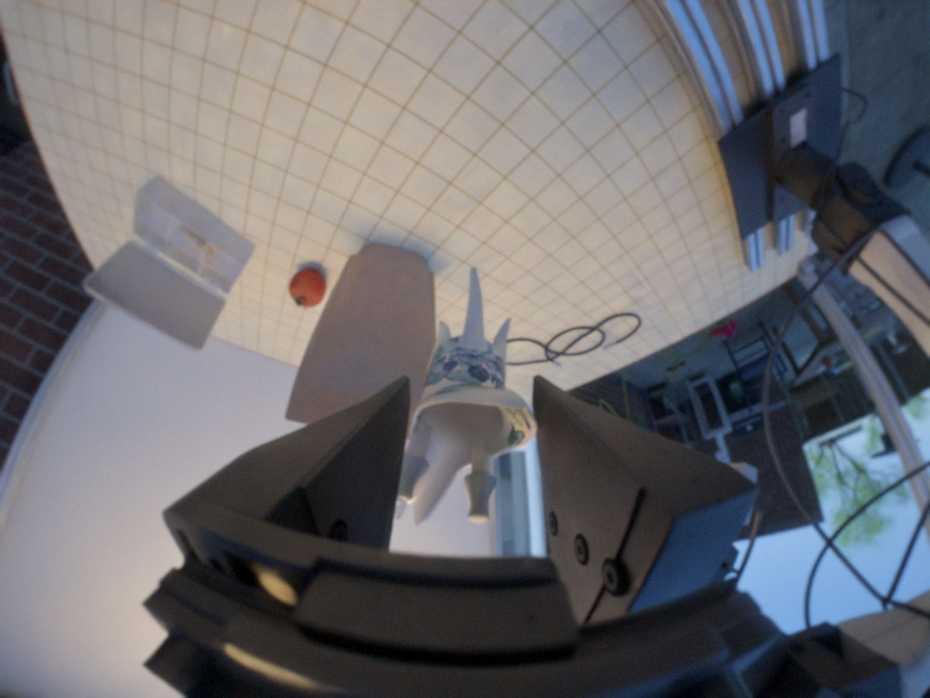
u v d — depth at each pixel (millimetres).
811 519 75
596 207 309
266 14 120
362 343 291
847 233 105
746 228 259
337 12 133
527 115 223
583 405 69
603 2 122
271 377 644
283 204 298
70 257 404
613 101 198
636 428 53
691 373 3040
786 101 112
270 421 591
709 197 267
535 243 365
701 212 289
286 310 487
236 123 200
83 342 317
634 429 52
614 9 125
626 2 117
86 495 219
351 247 368
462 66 184
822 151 136
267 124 210
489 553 761
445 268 407
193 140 200
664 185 268
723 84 135
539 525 1269
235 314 495
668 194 277
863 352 202
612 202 300
